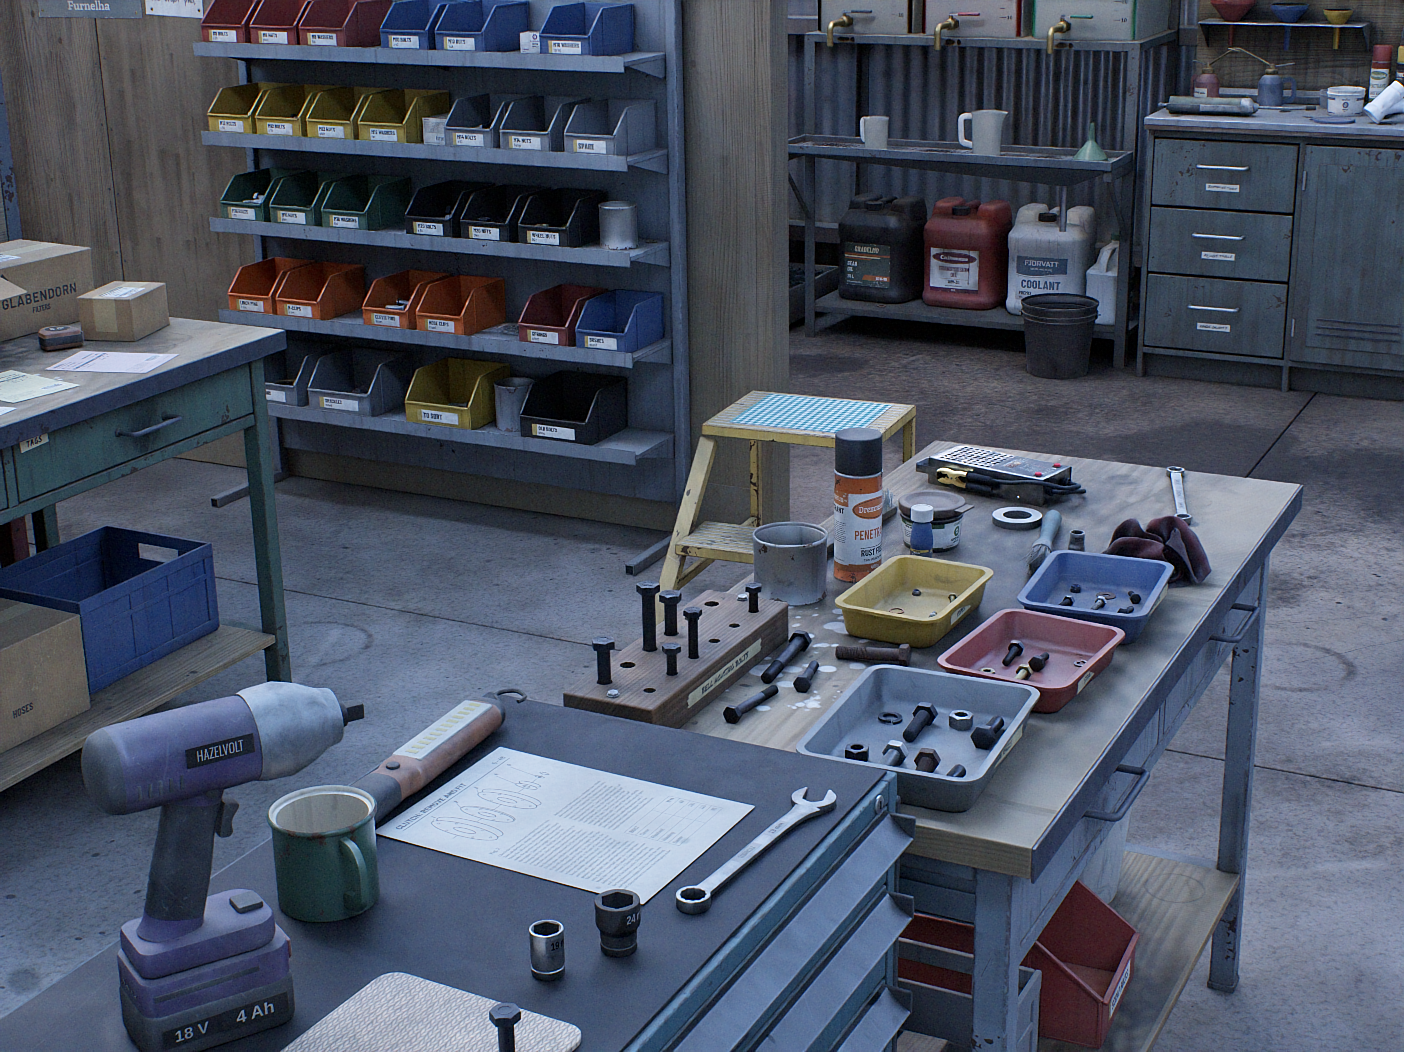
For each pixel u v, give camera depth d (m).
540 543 5.515
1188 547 2.719
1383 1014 3.264
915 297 7.753
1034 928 2.194
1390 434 6.360
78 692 3.976
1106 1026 2.814
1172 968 2.994
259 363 4.203
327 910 1.654
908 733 2.236
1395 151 6.452
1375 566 5.232
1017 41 7.021
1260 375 6.926
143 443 3.927
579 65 4.980
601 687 2.284
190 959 1.462
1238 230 6.764
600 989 1.555
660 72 5.100
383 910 1.676
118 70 5.989
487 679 4.628
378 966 1.592
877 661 2.470
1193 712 4.389
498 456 5.731
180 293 6.133
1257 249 6.754
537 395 5.439
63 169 6.201
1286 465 6.071
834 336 7.725
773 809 1.837
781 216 5.209
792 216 8.345
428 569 5.333
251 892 1.518
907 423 5.059
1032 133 7.790
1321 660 4.650
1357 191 6.537
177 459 6.327
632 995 1.546
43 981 3.428
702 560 4.994
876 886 1.902
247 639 4.348
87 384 3.808
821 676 2.430
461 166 5.502
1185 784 4.060
